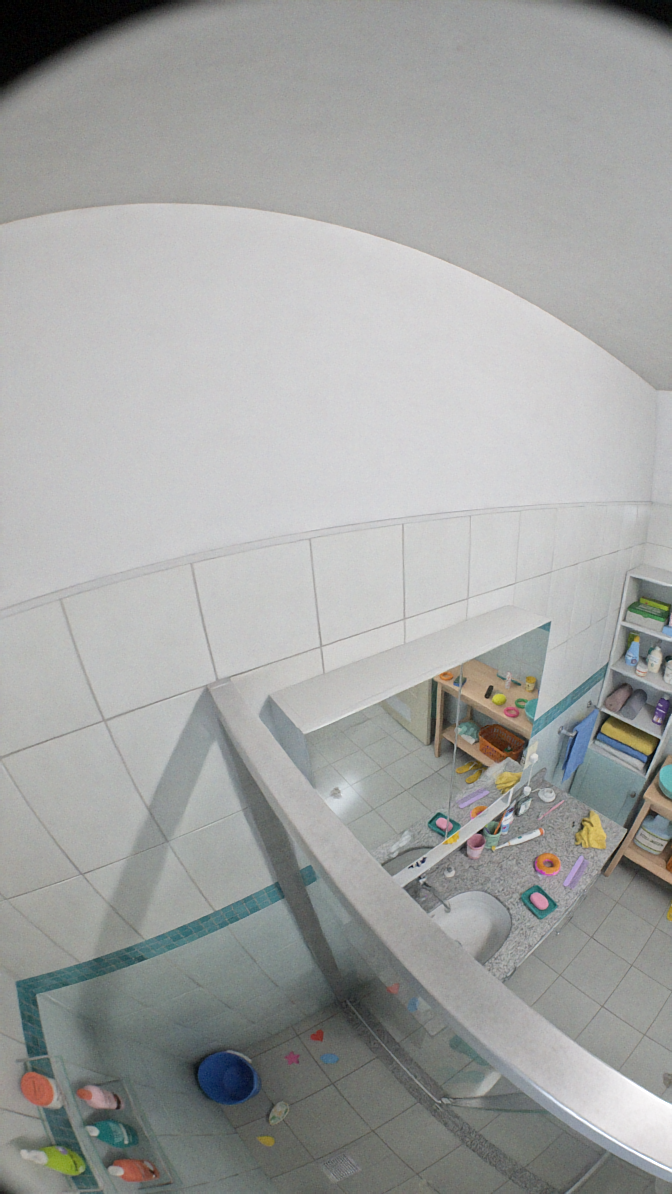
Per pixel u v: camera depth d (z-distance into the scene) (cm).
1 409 28.5
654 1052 90.0
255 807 72.4
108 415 38.7
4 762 40.7
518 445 89.5
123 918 61.2
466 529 86.4
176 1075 77.1
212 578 55.9
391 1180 54.8
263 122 16.2
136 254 29.8
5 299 21.3
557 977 143.9
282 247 41.1
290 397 53.6
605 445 118.5
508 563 100.5
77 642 45.3
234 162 22.7
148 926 65.7
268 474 56.4
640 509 155.0
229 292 40.6
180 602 53.8
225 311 41.8
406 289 56.4
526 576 108.0
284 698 67.3
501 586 101.8
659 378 119.4
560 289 64.3
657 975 128.6
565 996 133.0
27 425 31.9
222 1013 93.5
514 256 52.6
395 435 67.7
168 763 60.1
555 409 94.4
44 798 46.3
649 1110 8.8
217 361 44.7
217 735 64.8
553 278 59.4
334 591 70.5
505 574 101.2
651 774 187.6
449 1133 76.5
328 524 66.1
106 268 28.4
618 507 137.2
